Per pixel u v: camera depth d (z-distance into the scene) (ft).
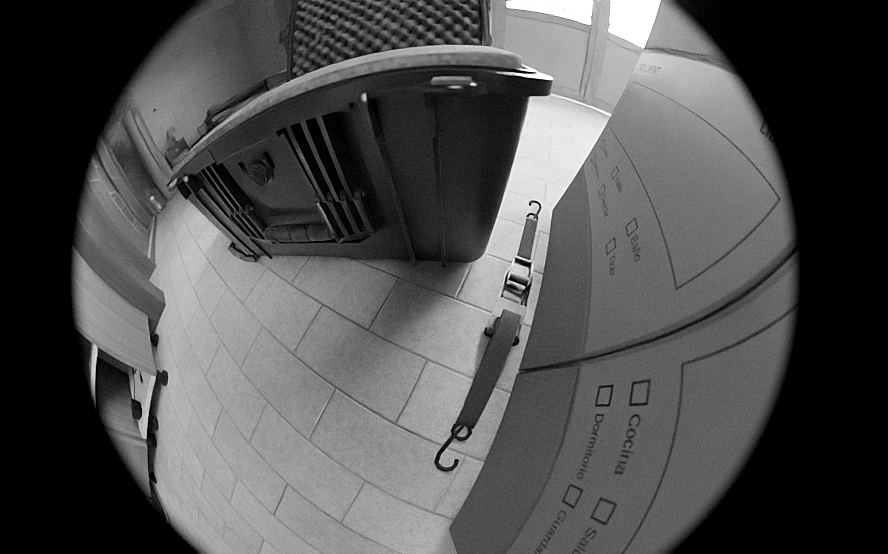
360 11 0.835
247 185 0.641
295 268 1.237
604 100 3.023
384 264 1.204
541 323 0.855
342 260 1.241
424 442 0.728
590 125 2.559
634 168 0.461
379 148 0.523
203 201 0.692
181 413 0.620
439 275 1.145
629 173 0.490
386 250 1.025
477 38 1.008
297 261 1.267
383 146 0.517
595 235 0.656
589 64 2.471
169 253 1.658
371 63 0.339
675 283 0.246
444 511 0.544
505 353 0.788
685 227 0.236
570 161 1.770
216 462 0.511
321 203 0.694
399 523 0.507
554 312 0.778
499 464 0.551
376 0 0.777
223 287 1.205
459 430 0.734
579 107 3.278
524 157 1.778
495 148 0.509
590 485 0.208
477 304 1.045
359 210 0.702
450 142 0.508
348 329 1.011
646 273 0.345
